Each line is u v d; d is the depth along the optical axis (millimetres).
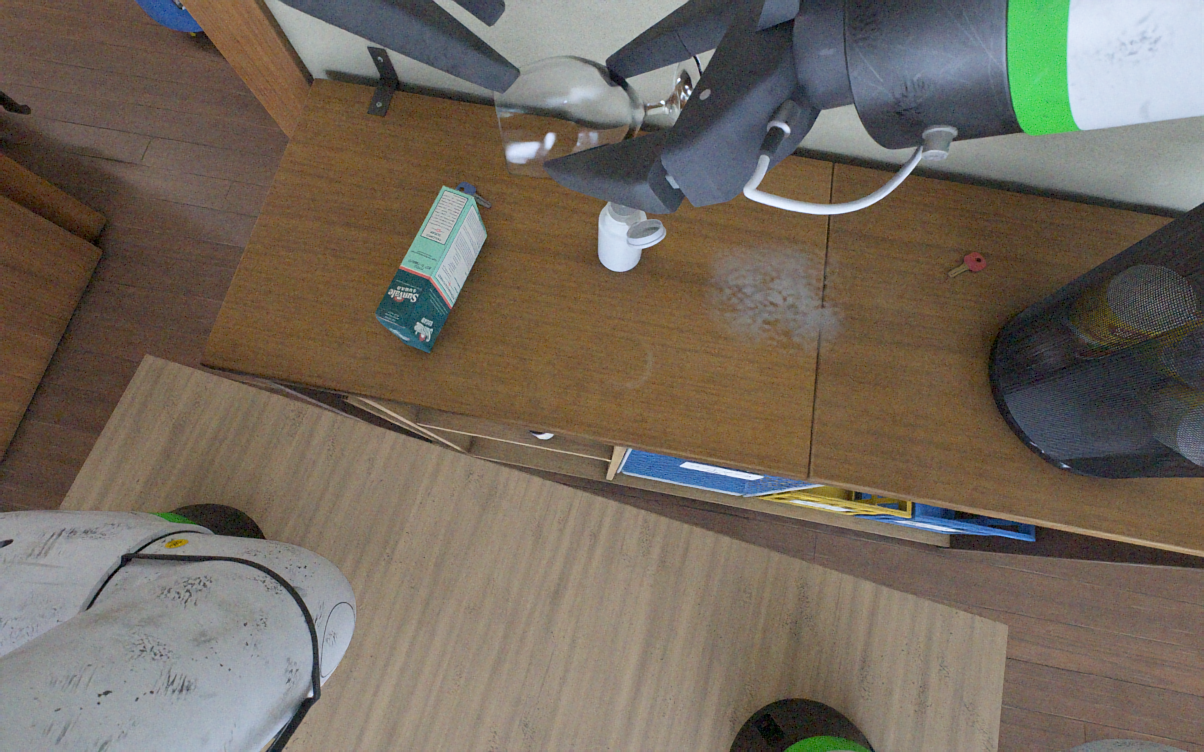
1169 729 1342
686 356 635
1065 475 602
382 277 659
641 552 558
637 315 649
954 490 596
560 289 657
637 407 618
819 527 1466
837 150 716
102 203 1714
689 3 328
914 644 537
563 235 677
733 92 232
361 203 687
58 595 312
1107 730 1340
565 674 527
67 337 1592
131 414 592
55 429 1518
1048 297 590
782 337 643
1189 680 1373
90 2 1935
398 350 634
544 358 633
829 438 611
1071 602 1420
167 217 1703
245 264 662
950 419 618
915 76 183
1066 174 682
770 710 509
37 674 216
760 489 1195
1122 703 1357
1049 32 151
